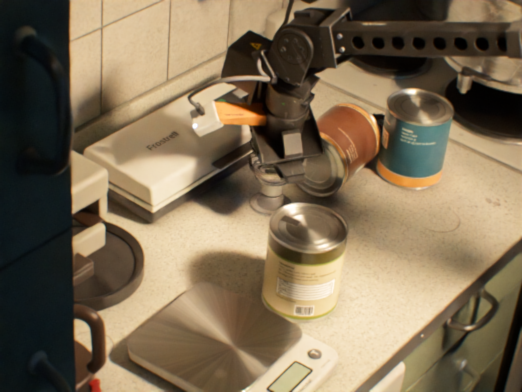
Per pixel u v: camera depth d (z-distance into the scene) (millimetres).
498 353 2034
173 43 1920
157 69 1914
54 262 936
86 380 1385
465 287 1644
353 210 1773
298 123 1619
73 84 1764
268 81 1559
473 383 1856
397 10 2339
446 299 1619
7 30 791
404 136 1781
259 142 1645
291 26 1515
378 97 2053
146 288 1590
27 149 855
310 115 1642
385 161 1828
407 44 1468
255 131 1643
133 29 1824
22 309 928
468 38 1425
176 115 1813
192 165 1721
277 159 1632
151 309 1556
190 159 1727
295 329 1509
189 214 1733
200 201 1762
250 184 1808
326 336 1539
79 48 1742
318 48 1513
